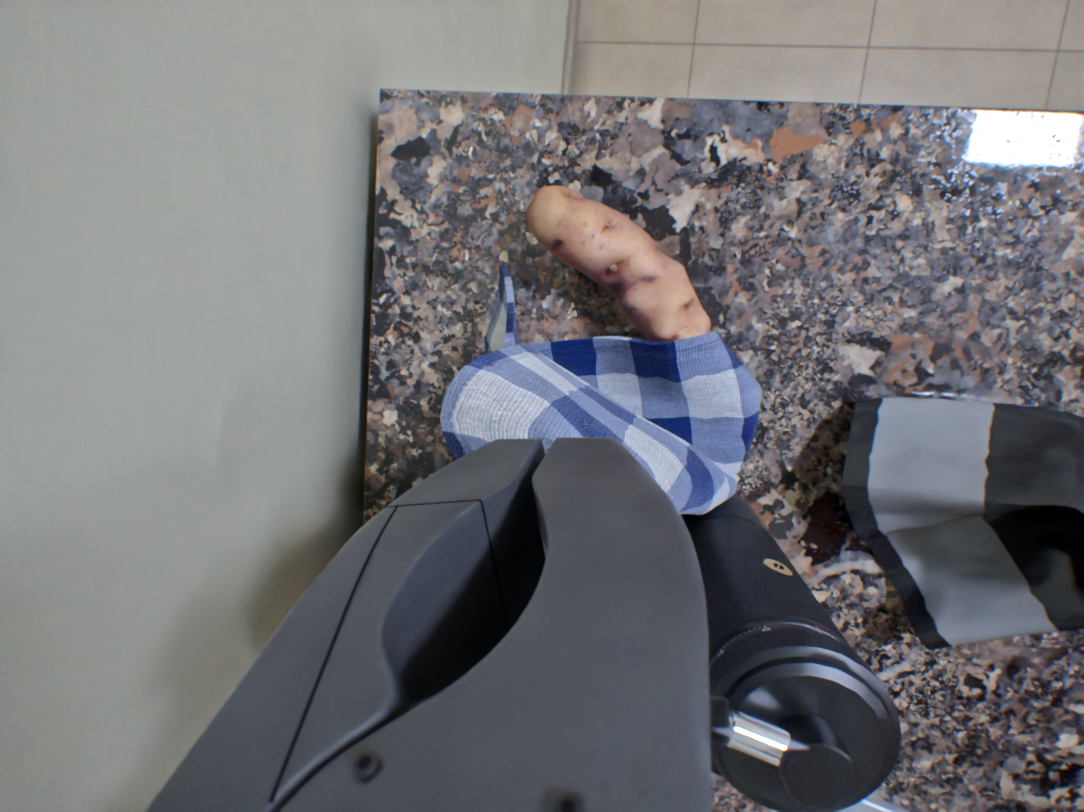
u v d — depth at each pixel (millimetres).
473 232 336
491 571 116
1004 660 325
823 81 1093
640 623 76
